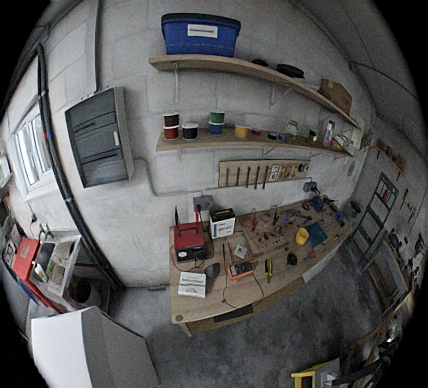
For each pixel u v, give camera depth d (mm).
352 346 556
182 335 1146
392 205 791
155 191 883
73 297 891
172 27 325
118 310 1176
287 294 1323
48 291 373
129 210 899
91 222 843
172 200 954
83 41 277
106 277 1179
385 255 809
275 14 453
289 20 468
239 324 1257
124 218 920
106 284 1200
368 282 1134
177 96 632
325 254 863
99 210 821
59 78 290
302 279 1431
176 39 357
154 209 952
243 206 1161
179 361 938
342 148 915
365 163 1580
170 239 976
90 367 186
